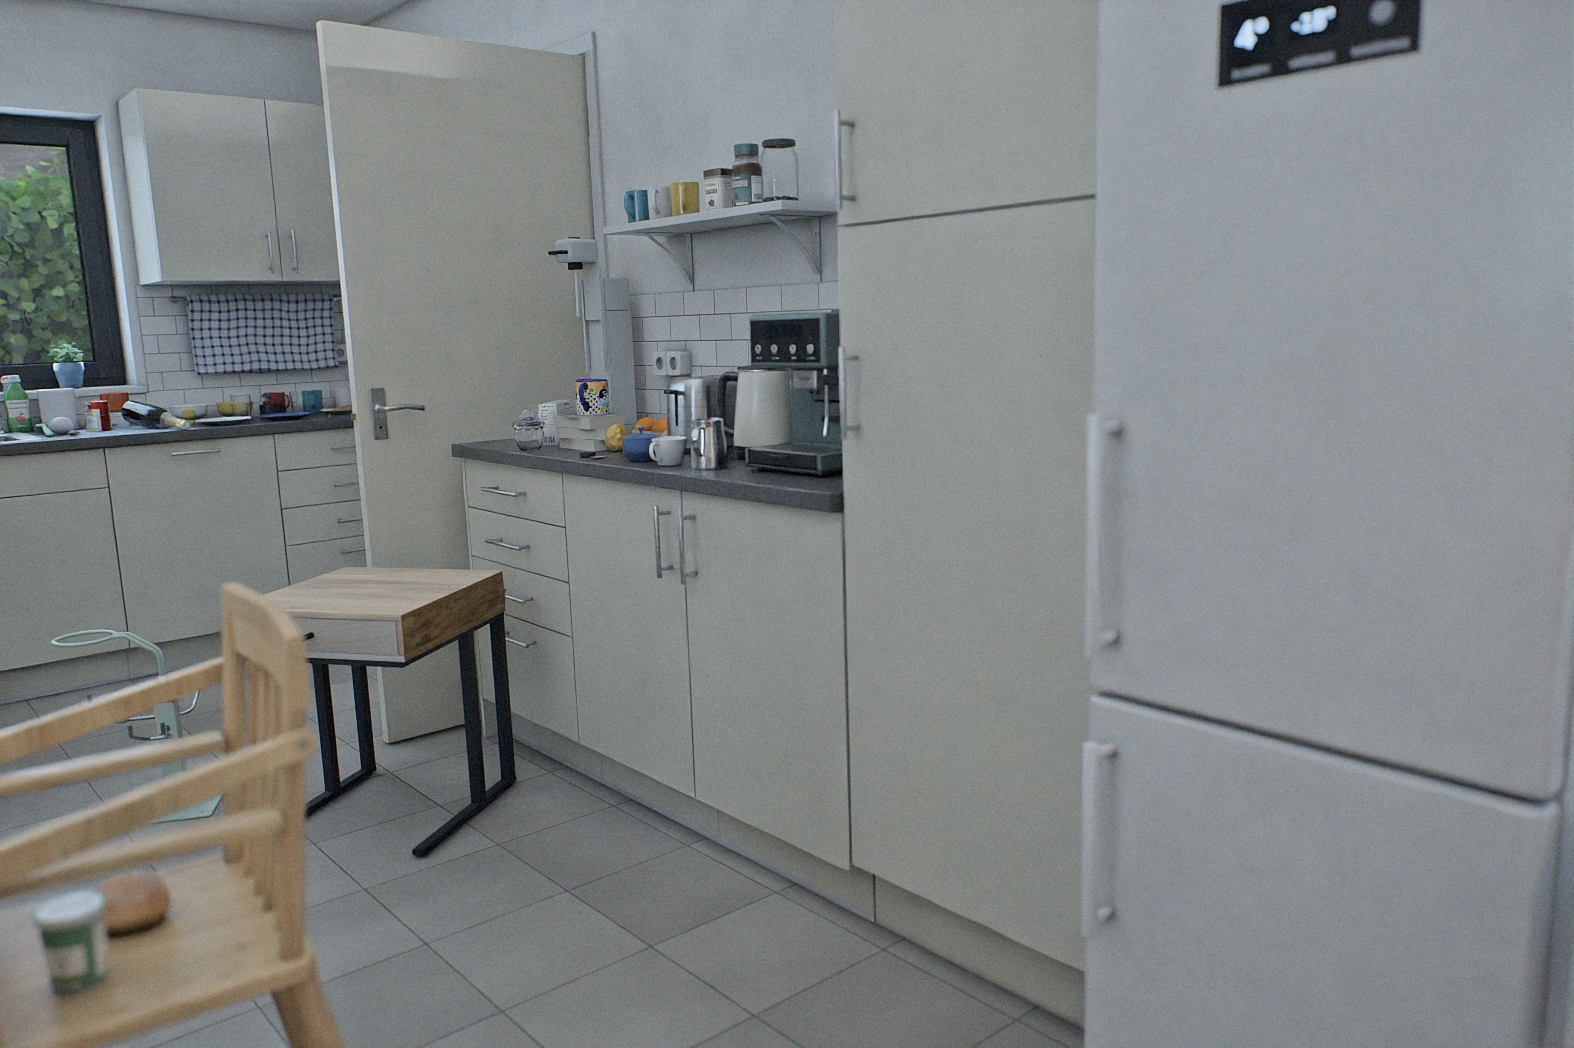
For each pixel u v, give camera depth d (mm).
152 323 4775
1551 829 1310
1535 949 1327
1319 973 1524
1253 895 1581
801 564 2370
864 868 2349
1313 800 1498
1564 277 1214
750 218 3044
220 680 1540
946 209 1962
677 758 2816
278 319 5021
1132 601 1663
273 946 1323
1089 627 1651
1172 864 1671
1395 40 1304
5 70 4373
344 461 4757
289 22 4893
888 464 2145
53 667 4227
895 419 2116
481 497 3425
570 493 3032
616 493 2864
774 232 3187
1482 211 1263
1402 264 1331
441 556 3631
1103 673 1717
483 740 3612
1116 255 1607
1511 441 1271
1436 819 1385
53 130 4619
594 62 3715
